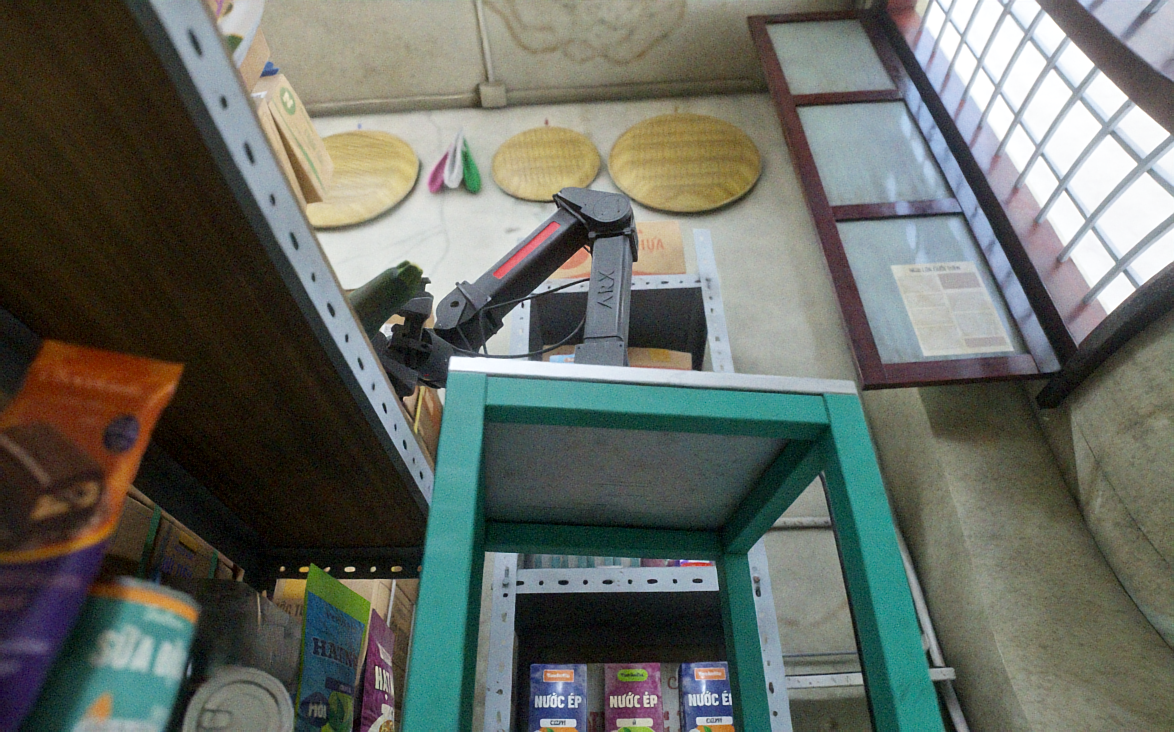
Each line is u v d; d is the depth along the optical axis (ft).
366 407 2.295
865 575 1.644
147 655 1.062
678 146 7.629
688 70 8.241
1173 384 3.498
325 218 7.408
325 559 3.519
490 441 2.201
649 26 7.783
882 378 4.374
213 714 1.526
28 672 0.880
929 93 6.079
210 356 2.065
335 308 1.785
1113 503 3.872
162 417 2.377
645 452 2.258
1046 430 4.440
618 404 1.859
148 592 1.099
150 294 1.824
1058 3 4.462
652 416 1.862
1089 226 4.392
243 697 1.573
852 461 1.818
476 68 8.241
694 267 6.802
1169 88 3.744
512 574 3.763
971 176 5.454
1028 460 4.357
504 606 3.663
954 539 4.226
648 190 7.295
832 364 6.009
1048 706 3.527
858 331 4.611
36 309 1.876
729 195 7.223
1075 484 4.160
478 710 4.547
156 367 1.206
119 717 1.005
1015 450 4.408
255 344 2.013
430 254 7.156
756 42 6.842
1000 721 3.717
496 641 3.558
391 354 2.648
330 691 2.184
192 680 1.947
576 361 2.592
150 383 1.172
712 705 3.463
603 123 8.301
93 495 1.013
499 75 8.318
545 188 7.472
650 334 5.618
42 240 1.649
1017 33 10.207
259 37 4.155
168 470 2.721
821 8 7.532
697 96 8.509
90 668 1.006
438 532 1.594
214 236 1.645
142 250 1.682
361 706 2.576
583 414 1.856
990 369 4.315
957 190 5.292
